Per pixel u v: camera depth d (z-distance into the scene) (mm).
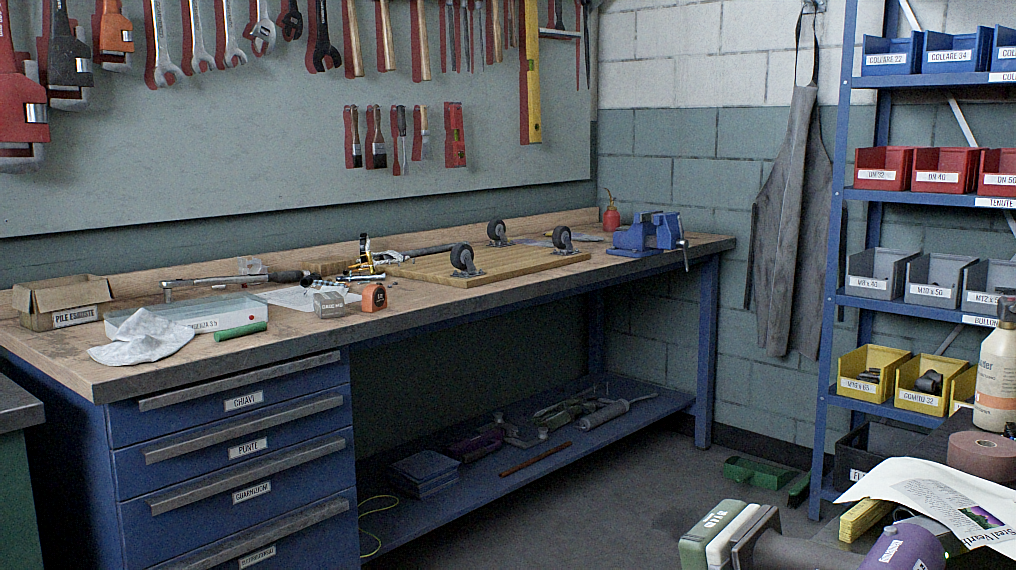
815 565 872
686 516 2818
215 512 1747
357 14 2580
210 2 2233
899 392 2533
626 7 3389
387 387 2930
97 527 1708
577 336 3706
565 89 3355
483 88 3020
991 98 2525
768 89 3020
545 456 2793
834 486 2767
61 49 1927
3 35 1843
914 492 1018
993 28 2296
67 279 1981
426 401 3079
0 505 1511
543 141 3301
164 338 1757
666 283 3474
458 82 2926
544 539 2675
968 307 2355
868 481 1102
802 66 2918
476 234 3103
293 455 1837
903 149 2405
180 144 2228
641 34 3360
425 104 2830
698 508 2874
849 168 2861
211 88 2269
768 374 3209
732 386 3331
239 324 1877
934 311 2402
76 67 1959
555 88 3309
